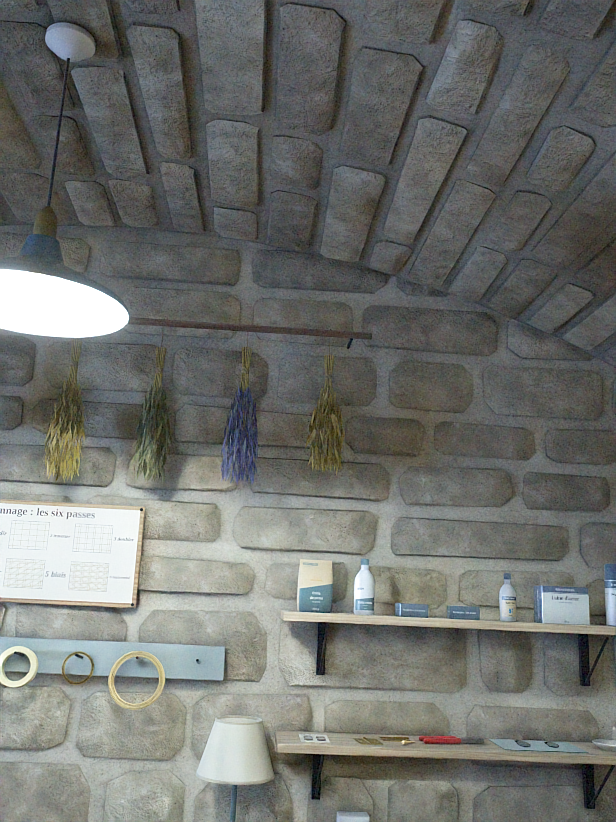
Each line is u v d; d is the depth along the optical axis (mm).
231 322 2427
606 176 1676
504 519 2350
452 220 2045
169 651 2159
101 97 1801
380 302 2490
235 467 2154
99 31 1583
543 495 2362
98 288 1371
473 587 2283
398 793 2142
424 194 1966
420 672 2216
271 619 2239
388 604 2269
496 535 2318
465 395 2422
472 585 2284
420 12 1405
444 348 2452
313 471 2331
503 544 2314
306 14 1469
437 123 1694
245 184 2118
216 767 1931
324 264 2491
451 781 2167
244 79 1686
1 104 1837
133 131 1932
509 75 1508
